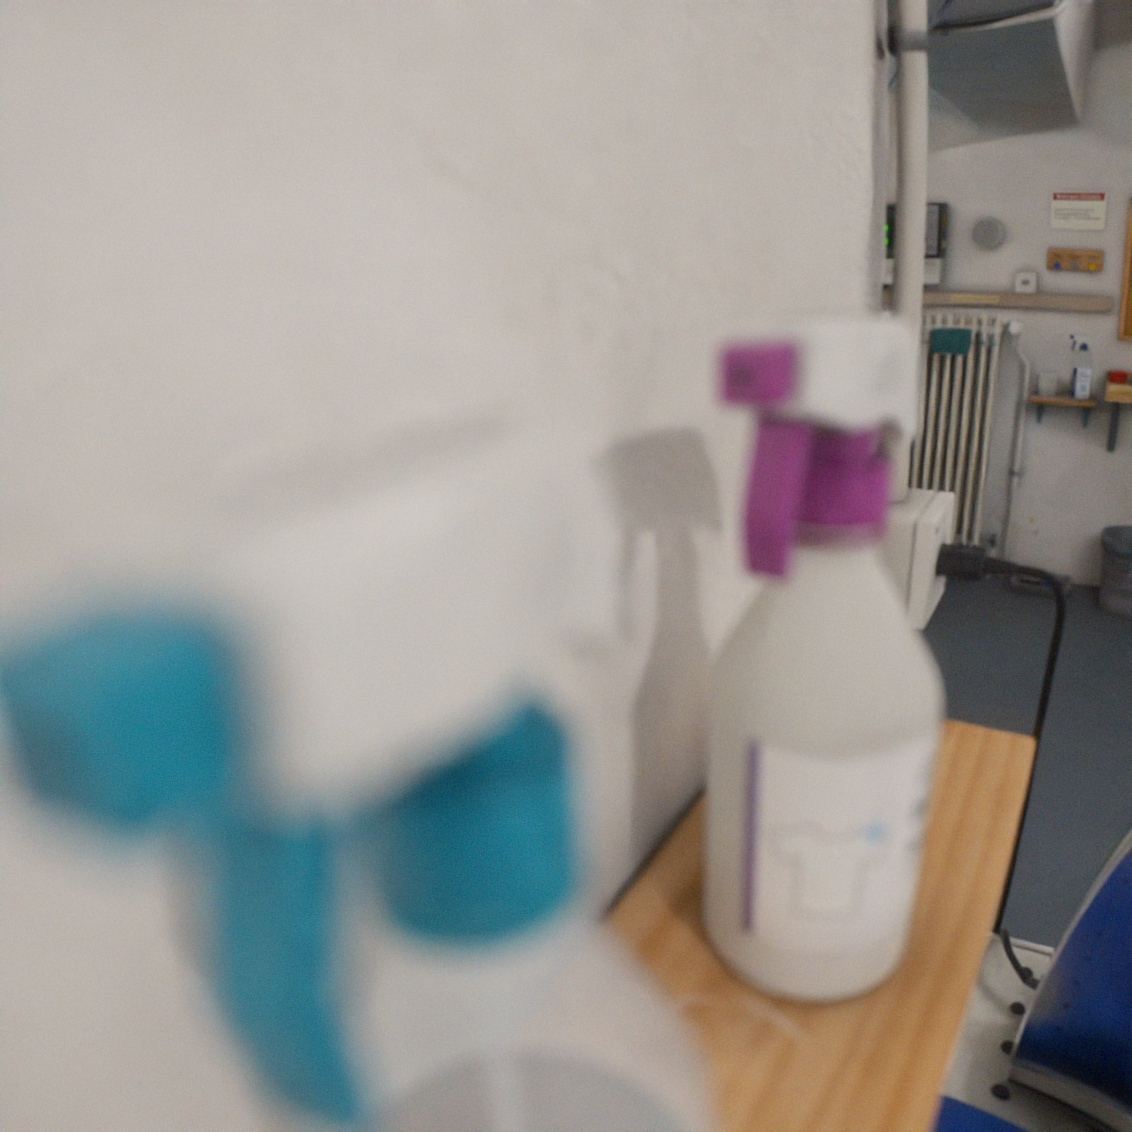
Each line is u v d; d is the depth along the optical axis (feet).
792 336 0.683
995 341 10.948
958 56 6.310
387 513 0.249
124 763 0.176
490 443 0.360
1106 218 10.058
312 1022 0.252
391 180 0.631
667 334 1.044
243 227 0.533
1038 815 7.056
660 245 0.986
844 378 0.725
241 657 0.212
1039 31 5.549
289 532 0.225
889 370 0.799
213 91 0.498
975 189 10.857
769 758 0.850
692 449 1.166
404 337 0.665
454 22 0.647
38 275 0.433
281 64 0.536
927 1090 0.810
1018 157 10.405
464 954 0.360
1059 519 11.599
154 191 0.479
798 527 0.830
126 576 0.220
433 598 0.267
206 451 0.534
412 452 0.320
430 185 0.661
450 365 0.714
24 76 0.405
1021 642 10.144
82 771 0.177
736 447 1.305
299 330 0.582
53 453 0.457
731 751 0.893
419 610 0.259
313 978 0.251
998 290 11.120
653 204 0.954
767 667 0.851
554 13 0.757
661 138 0.940
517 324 0.787
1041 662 9.630
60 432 0.458
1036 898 6.119
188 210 0.499
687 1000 0.962
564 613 0.382
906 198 1.810
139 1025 0.555
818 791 0.836
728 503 1.301
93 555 0.226
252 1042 0.261
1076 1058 1.753
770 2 1.177
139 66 0.455
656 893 1.131
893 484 2.030
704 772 1.378
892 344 0.793
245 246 0.536
